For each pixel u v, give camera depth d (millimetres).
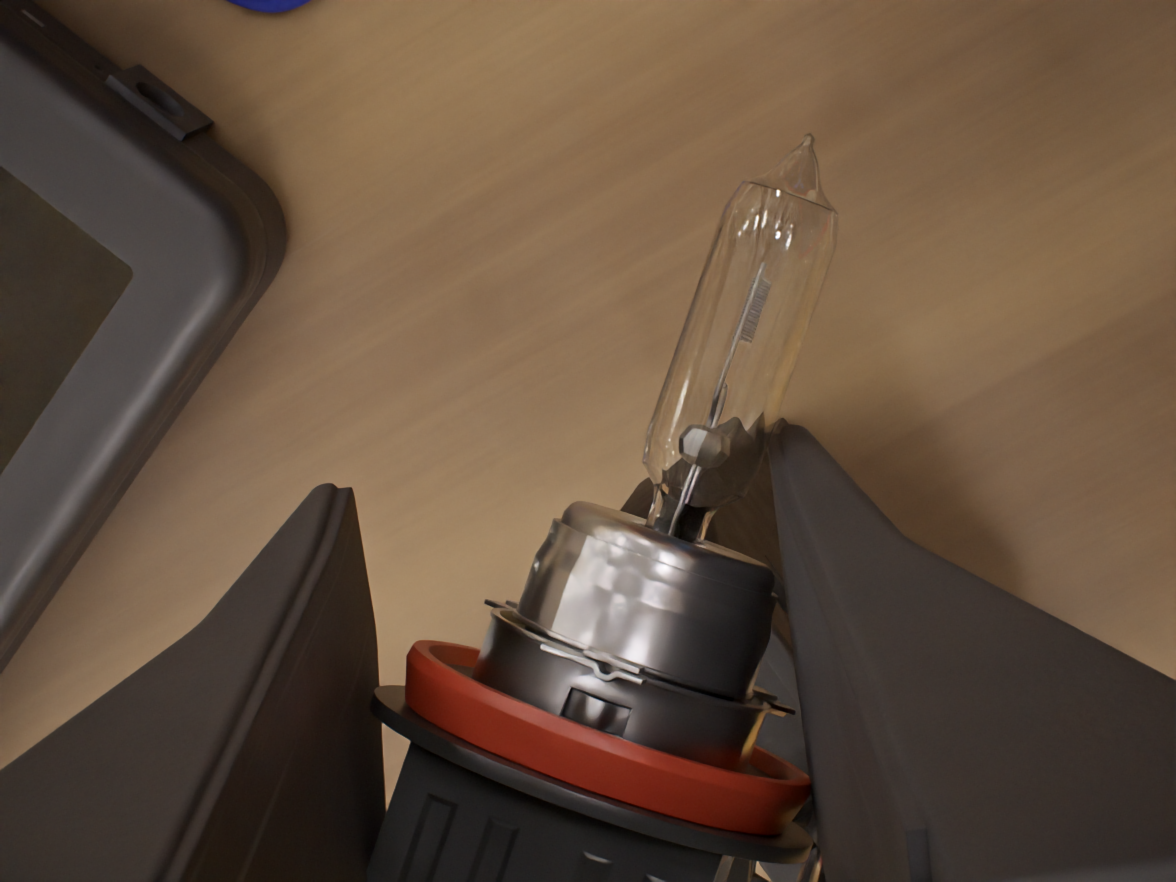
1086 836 134
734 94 288
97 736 163
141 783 155
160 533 312
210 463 309
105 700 168
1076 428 289
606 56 290
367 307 301
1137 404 288
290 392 305
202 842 149
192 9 297
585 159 293
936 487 294
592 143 292
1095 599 293
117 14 299
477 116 294
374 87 295
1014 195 285
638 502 269
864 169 287
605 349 297
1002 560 294
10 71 284
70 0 299
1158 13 278
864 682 157
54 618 317
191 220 284
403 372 302
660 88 290
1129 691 149
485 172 295
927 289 289
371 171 297
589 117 292
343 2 294
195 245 285
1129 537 291
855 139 287
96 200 286
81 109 285
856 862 169
